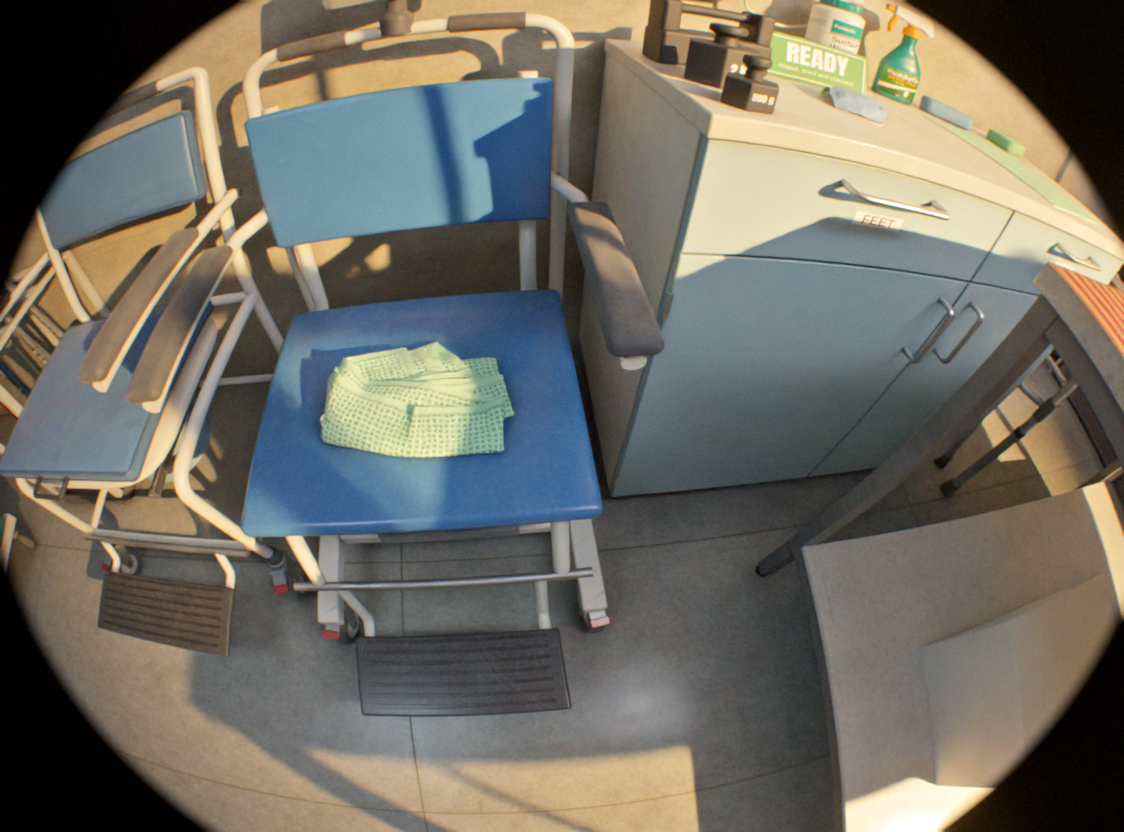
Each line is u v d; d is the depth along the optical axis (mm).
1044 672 437
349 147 522
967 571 781
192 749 663
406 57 599
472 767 749
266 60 437
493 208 645
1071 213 419
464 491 565
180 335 412
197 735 688
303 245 659
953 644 607
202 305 453
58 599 791
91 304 874
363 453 585
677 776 750
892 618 733
